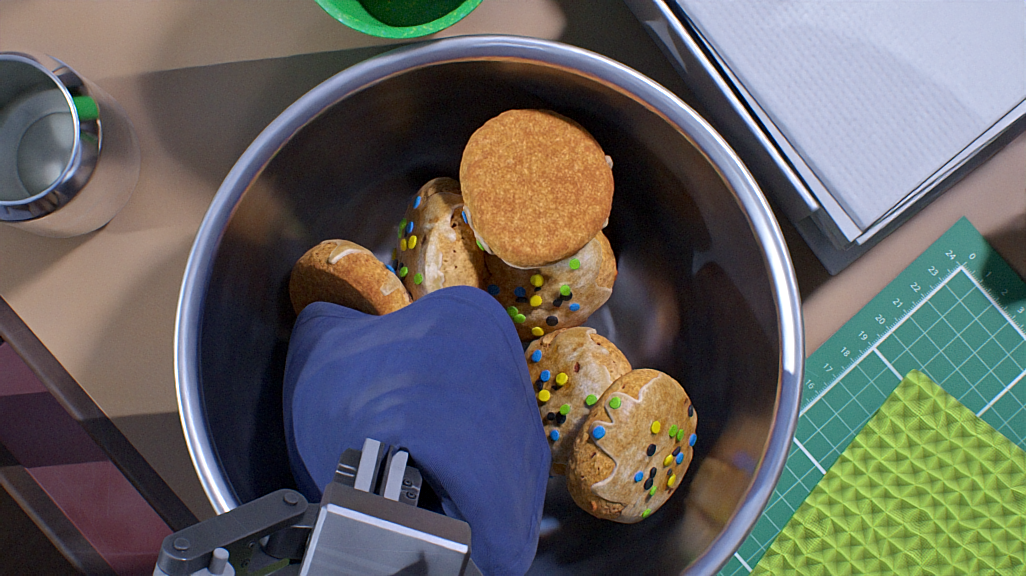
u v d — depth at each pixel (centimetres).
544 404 91.9
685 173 89.6
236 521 72.8
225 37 96.2
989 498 94.6
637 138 90.2
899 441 94.7
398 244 93.2
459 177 95.3
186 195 95.9
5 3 96.3
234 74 96.1
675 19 89.7
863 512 94.6
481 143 88.9
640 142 90.3
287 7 96.3
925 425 94.8
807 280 95.6
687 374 94.2
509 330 87.5
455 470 79.9
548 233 88.5
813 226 95.1
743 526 85.8
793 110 90.8
